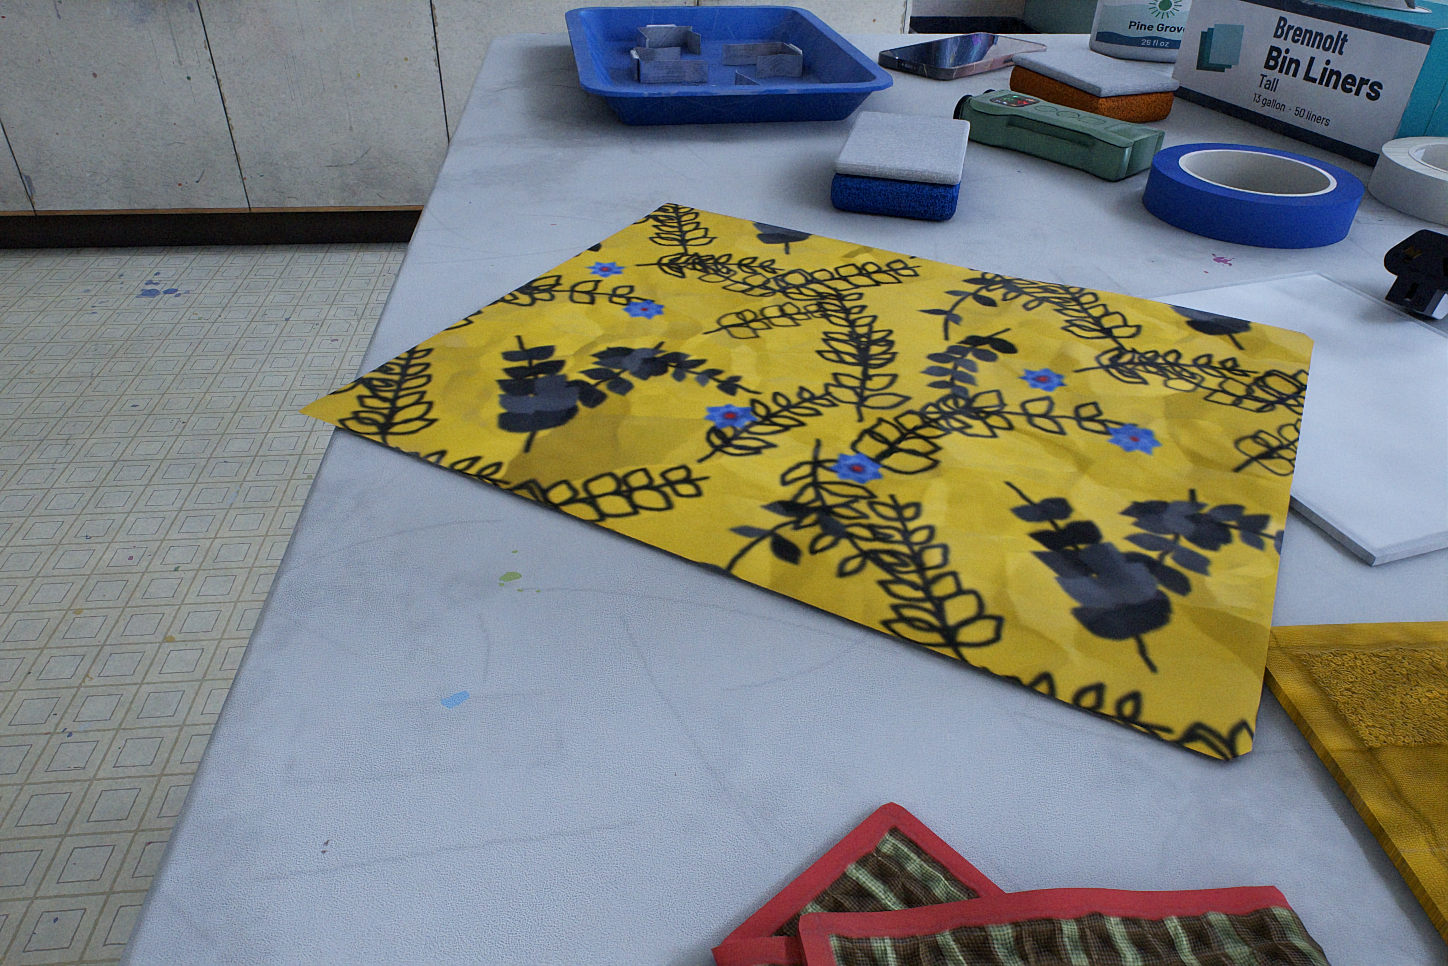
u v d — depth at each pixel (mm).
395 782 240
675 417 378
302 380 1866
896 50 868
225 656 1282
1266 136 708
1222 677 269
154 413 1760
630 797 238
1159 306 457
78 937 971
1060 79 735
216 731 253
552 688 266
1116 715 260
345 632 282
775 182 605
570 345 424
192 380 1857
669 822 233
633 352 420
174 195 2224
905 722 259
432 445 357
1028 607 294
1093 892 210
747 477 346
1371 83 644
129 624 1326
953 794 241
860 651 280
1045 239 538
